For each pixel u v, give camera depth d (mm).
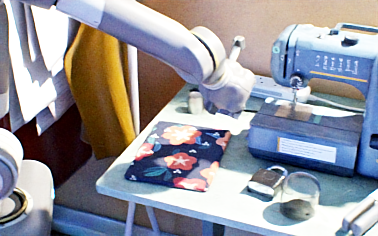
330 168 1443
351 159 1414
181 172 1445
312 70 1395
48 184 1479
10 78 1578
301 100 1716
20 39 1512
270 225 1309
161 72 1973
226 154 1528
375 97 1342
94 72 1680
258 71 1851
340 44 1360
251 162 1500
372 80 1335
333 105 1731
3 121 1694
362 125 1395
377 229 1299
